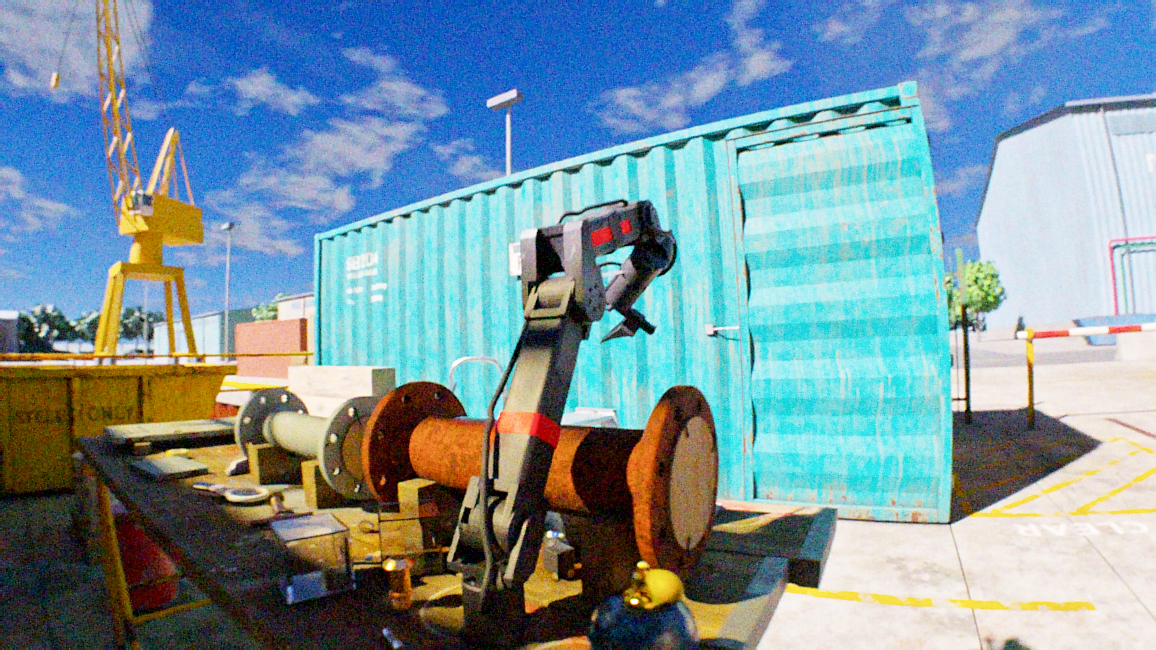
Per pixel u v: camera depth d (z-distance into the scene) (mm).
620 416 3528
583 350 3714
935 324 2396
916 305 2443
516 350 592
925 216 2421
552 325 564
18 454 2584
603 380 3584
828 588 1864
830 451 2668
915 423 2443
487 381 4193
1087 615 1207
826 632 1544
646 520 468
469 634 442
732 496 3067
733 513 788
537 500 501
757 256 2945
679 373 3279
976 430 4472
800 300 2797
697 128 3222
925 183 2415
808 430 2764
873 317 2568
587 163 3707
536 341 563
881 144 2547
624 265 822
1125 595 1225
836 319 2679
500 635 435
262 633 448
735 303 3110
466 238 4413
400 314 4844
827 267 2738
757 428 2930
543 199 3961
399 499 707
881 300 2547
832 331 2704
